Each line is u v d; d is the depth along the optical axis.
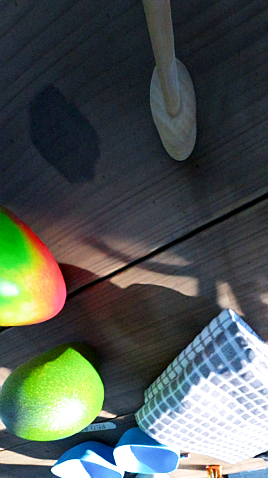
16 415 0.114
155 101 0.073
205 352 0.124
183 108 0.074
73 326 0.162
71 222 0.114
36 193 0.105
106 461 0.282
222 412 0.159
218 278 0.140
